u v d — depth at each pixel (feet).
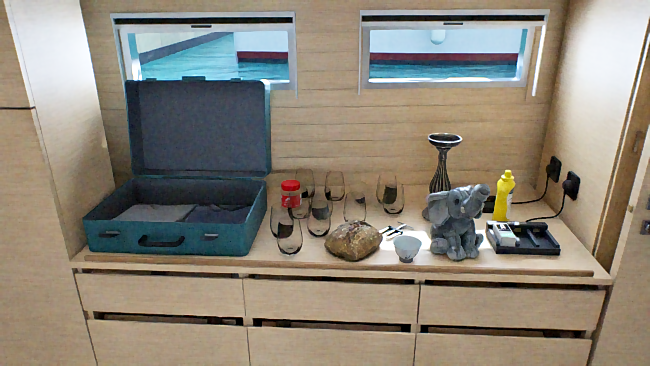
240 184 5.715
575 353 4.747
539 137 6.281
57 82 4.488
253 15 5.383
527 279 4.404
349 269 4.524
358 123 6.153
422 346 4.848
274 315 4.826
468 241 4.680
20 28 3.976
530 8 5.647
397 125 6.158
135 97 5.817
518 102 6.090
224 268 4.596
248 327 4.917
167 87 5.851
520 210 5.701
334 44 5.749
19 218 4.586
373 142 6.241
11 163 4.355
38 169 4.360
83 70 4.910
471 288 4.532
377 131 6.184
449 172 6.430
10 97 4.102
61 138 4.567
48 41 4.343
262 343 4.982
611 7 4.568
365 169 6.385
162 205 5.752
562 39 5.779
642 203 4.037
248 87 5.780
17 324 5.126
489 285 4.616
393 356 4.926
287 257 4.744
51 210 4.524
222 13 5.398
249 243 4.827
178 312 4.900
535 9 5.393
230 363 5.124
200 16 5.428
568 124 5.469
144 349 5.134
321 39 5.724
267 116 5.657
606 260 4.808
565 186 5.286
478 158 6.361
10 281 4.900
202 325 4.952
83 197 4.958
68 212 4.703
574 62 5.342
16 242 4.700
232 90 5.802
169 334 5.025
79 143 4.867
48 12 4.333
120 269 4.890
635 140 4.284
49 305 4.988
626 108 4.284
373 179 6.444
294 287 4.672
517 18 5.494
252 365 5.113
